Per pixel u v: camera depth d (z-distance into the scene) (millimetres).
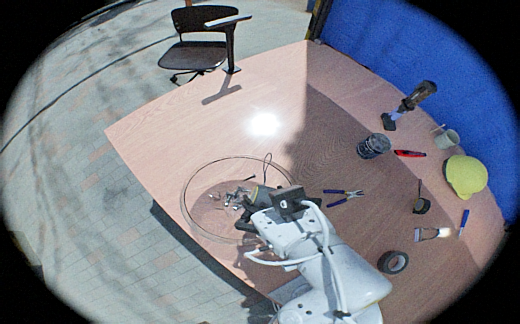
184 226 695
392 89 926
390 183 774
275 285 644
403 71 812
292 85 887
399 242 702
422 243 701
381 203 748
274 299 615
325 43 1045
